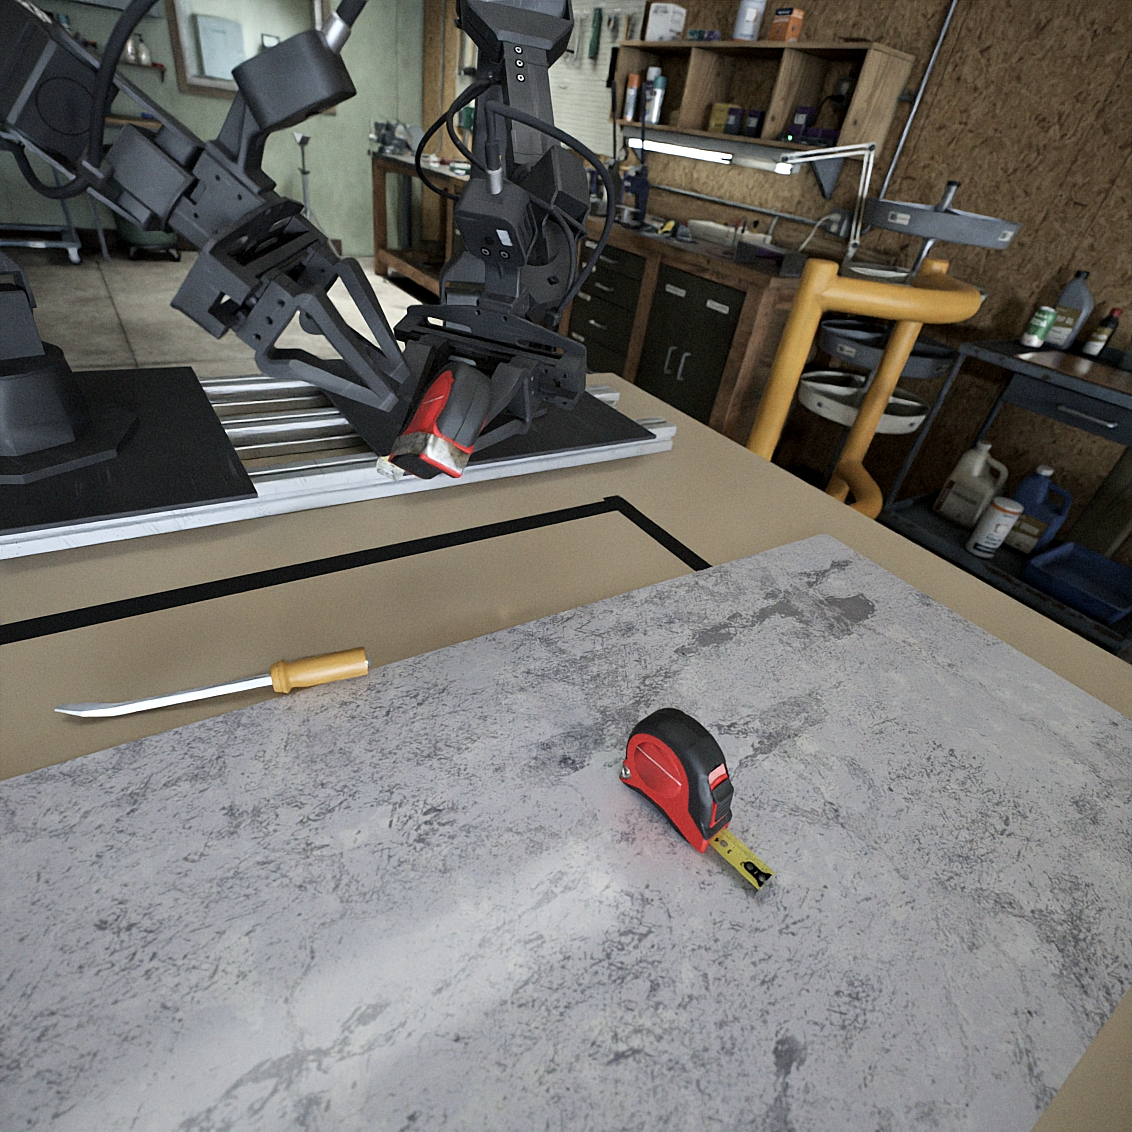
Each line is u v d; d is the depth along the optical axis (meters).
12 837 0.366
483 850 0.398
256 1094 0.288
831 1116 0.311
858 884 0.415
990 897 0.420
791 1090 0.317
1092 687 0.626
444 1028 0.319
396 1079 0.299
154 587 0.560
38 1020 0.299
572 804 0.434
